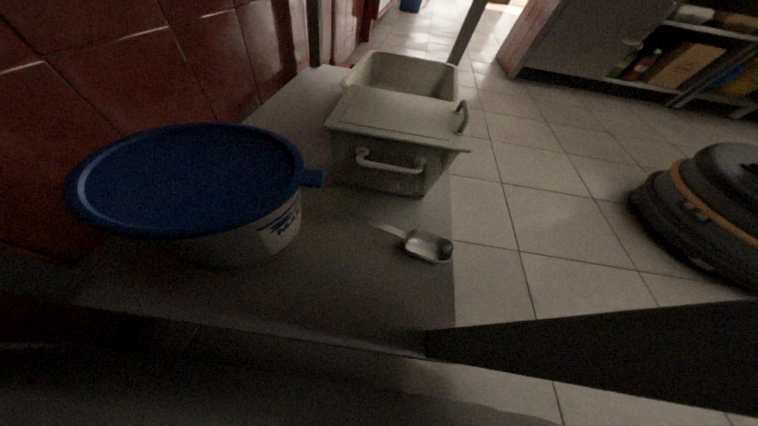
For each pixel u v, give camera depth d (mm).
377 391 303
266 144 289
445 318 339
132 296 307
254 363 424
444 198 503
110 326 434
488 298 561
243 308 315
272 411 165
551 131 1191
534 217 764
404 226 440
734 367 76
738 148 737
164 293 315
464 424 210
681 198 700
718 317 82
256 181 247
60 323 355
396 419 193
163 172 239
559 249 688
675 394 86
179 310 304
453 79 699
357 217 393
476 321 522
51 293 271
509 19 3412
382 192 492
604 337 113
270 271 352
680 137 1347
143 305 302
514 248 670
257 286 335
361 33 1718
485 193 812
